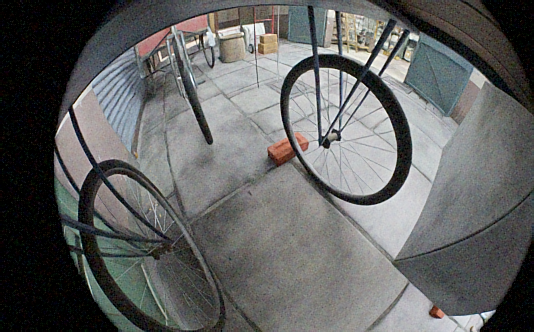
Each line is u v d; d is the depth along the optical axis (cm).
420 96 174.3
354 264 56.6
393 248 59.9
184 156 85.7
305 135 100.4
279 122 107.0
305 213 70.6
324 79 157.6
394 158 93.8
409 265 12.6
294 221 68.1
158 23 7.3
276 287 50.0
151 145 90.5
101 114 32.6
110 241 23.7
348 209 72.4
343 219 69.4
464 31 6.2
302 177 82.1
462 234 6.7
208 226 62.6
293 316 42.2
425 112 144.1
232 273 51.5
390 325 34.8
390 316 38.3
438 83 134.8
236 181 78.2
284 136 98.9
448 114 137.9
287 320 40.9
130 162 64.4
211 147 91.1
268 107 118.6
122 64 61.7
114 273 15.9
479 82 83.2
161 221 59.4
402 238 62.6
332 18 220.6
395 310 39.8
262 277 52.2
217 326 21.5
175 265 47.8
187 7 7.0
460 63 85.4
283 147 85.9
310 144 96.0
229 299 44.2
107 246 20.3
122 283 16.8
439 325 23.3
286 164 86.3
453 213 10.2
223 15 428.7
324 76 163.4
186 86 44.6
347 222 68.5
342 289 49.9
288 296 47.9
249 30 206.4
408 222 67.6
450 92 121.8
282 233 64.5
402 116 30.0
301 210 71.4
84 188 7.1
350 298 47.1
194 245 51.8
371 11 14.6
